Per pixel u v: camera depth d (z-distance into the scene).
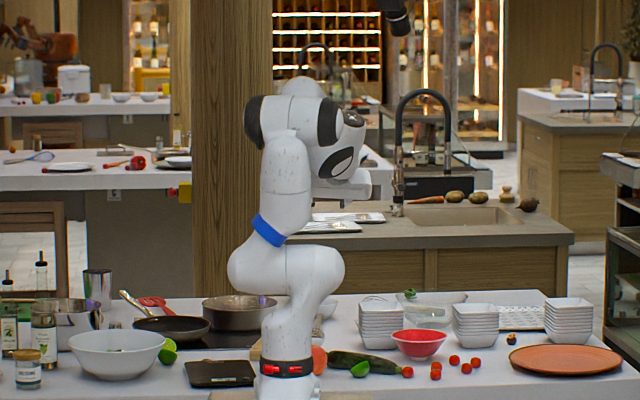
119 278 8.153
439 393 3.797
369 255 6.092
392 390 3.782
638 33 14.818
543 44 16.465
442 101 6.485
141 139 12.194
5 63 15.291
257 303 4.545
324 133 3.316
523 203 6.642
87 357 3.788
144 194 8.103
